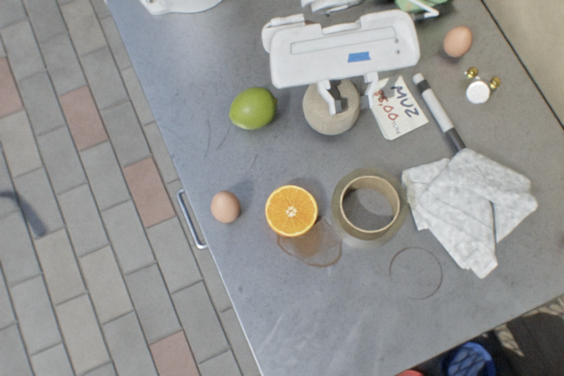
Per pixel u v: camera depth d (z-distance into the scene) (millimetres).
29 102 1802
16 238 1676
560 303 1153
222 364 1566
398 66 797
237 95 857
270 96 850
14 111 1796
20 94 1814
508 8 926
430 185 819
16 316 1616
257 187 866
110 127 1773
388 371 787
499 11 953
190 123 898
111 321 1604
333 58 788
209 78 920
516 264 827
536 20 873
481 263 821
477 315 807
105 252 1660
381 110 894
